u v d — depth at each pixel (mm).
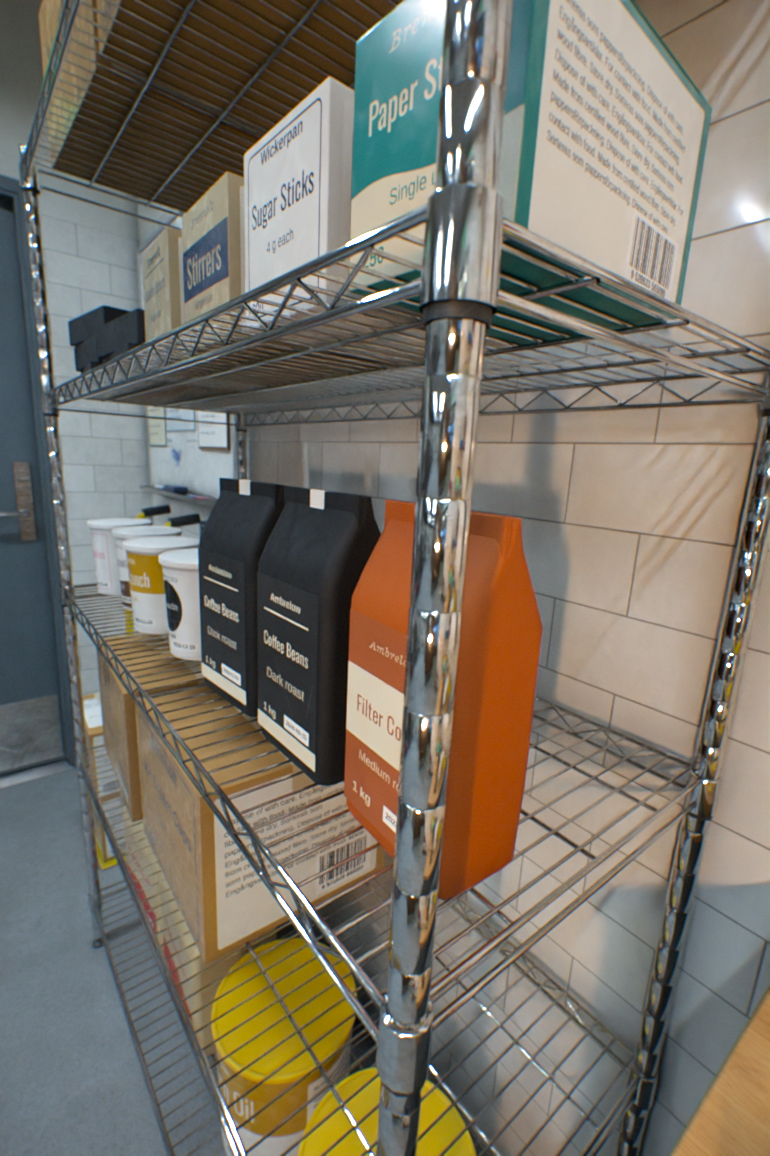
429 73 268
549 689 737
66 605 1179
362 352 519
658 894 644
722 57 507
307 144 358
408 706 254
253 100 782
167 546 875
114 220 1884
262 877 428
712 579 561
